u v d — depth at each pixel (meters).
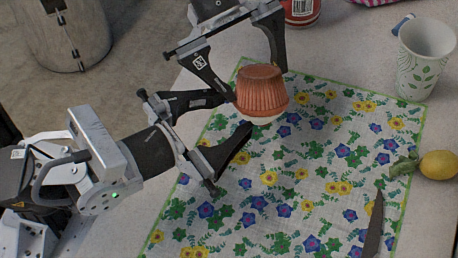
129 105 1.984
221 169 0.701
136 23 2.215
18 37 2.175
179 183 0.785
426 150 0.815
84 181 0.619
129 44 2.151
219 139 0.827
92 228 0.748
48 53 1.988
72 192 0.631
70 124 0.617
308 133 0.832
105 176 0.584
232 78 0.893
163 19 2.227
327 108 0.858
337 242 0.734
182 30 2.192
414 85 0.829
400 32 0.801
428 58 0.770
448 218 0.753
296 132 0.833
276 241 0.735
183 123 0.844
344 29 0.954
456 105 0.861
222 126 0.840
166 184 0.785
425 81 0.818
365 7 0.985
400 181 0.785
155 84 2.038
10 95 2.012
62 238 1.184
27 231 1.163
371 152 0.813
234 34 0.949
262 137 0.828
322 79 0.891
